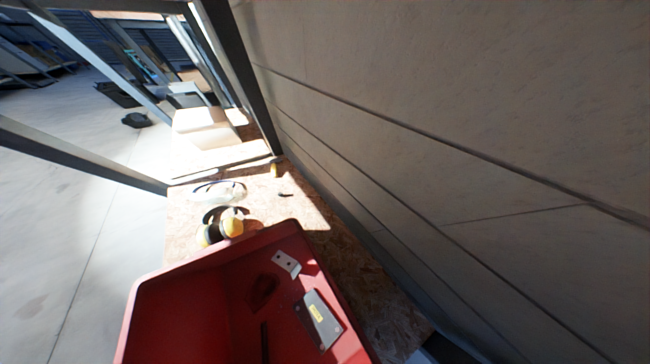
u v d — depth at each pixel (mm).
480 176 120
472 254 170
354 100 190
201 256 241
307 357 283
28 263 550
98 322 440
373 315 331
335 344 296
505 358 217
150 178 577
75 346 406
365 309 338
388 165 203
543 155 88
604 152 72
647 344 94
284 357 283
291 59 263
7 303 468
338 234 464
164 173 909
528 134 88
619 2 54
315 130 343
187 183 616
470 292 203
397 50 121
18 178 867
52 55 2942
